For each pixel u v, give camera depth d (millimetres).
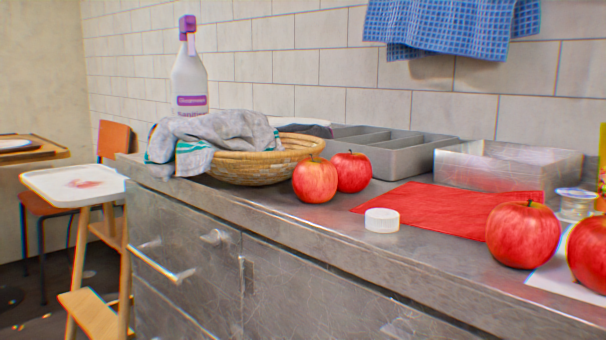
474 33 866
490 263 459
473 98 957
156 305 985
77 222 2740
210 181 780
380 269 484
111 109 2432
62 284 2260
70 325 1585
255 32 1454
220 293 774
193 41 940
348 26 1174
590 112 804
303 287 608
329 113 1267
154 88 2028
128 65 2195
